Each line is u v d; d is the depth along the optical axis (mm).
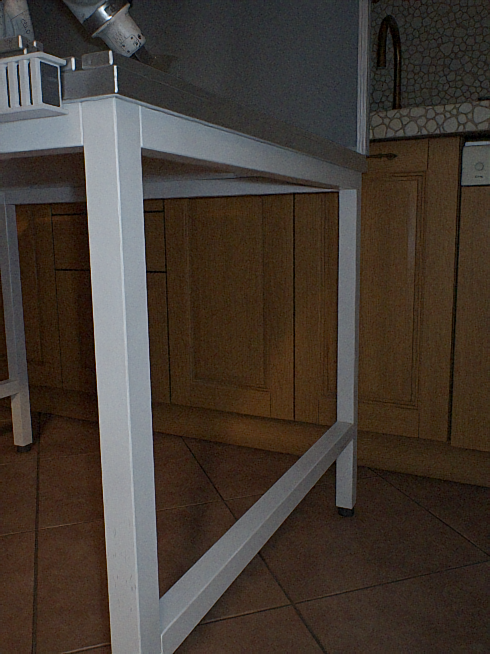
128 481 562
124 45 918
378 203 1438
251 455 1696
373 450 1588
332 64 1251
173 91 568
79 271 1887
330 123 1272
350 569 1124
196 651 912
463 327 1394
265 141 778
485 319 1370
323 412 1582
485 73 1815
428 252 1401
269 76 1307
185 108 589
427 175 1377
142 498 577
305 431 1670
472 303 1377
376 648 912
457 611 997
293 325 1586
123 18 901
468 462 1480
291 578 1098
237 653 906
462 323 1394
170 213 1704
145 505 582
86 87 504
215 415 1797
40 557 1181
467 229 1358
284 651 909
